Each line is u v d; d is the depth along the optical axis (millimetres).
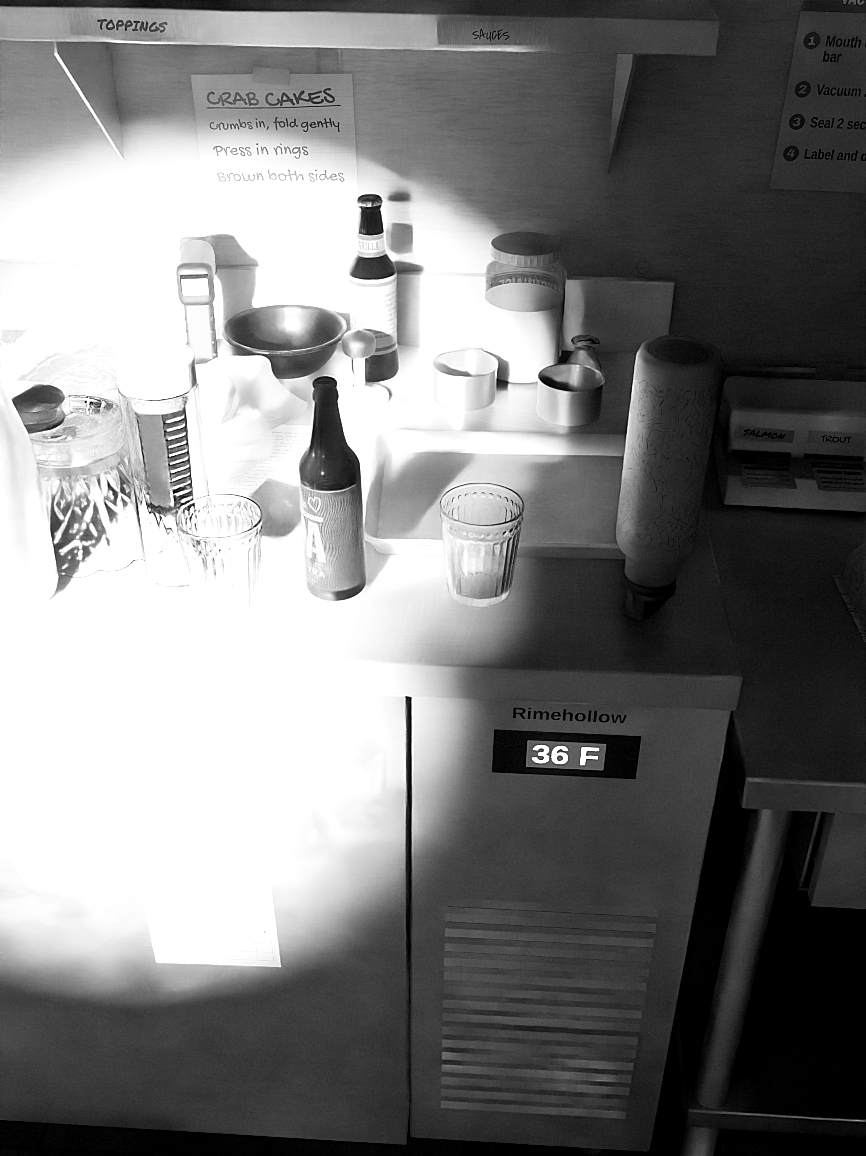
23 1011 1475
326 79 1554
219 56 1551
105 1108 1574
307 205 1647
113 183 1646
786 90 1530
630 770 1224
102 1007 1462
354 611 1210
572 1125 1555
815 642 1376
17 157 1635
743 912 1362
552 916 1348
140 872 1330
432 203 1636
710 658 1154
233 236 1676
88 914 1373
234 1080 1525
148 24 1306
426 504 1370
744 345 1719
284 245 1679
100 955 1410
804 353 1720
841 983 1708
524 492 1393
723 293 1680
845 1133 1556
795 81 1523
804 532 1563
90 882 1344
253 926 1366
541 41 1292
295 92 1565
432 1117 1563
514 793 1252
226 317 1724
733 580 1474
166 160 1626
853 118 1543
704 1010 1670
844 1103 1559
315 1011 1442
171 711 1203
